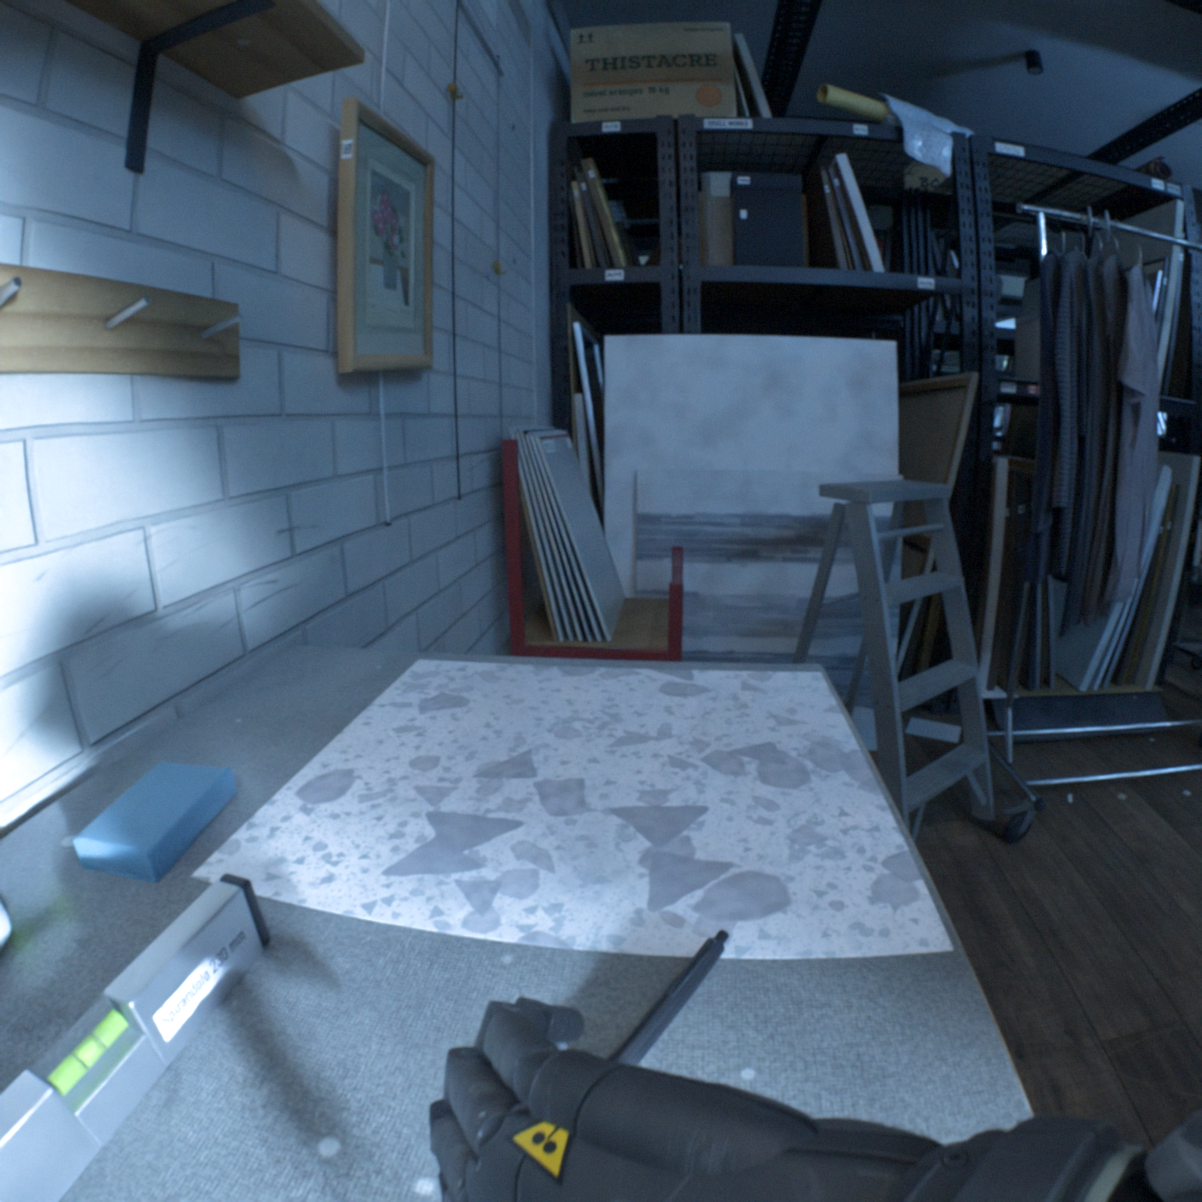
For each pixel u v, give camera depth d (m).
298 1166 0.161
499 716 0.542
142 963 0.202
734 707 0.550
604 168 2.448
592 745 0.490
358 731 0.510
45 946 0.238
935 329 2.646
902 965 0.255
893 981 0.247
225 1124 0.172
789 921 0.294
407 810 0.400
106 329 0.419
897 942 0.270
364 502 0.936
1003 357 4.207
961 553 2.176
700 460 2.122
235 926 0.250
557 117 2.209
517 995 0.255
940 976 0.244
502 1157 0.090
